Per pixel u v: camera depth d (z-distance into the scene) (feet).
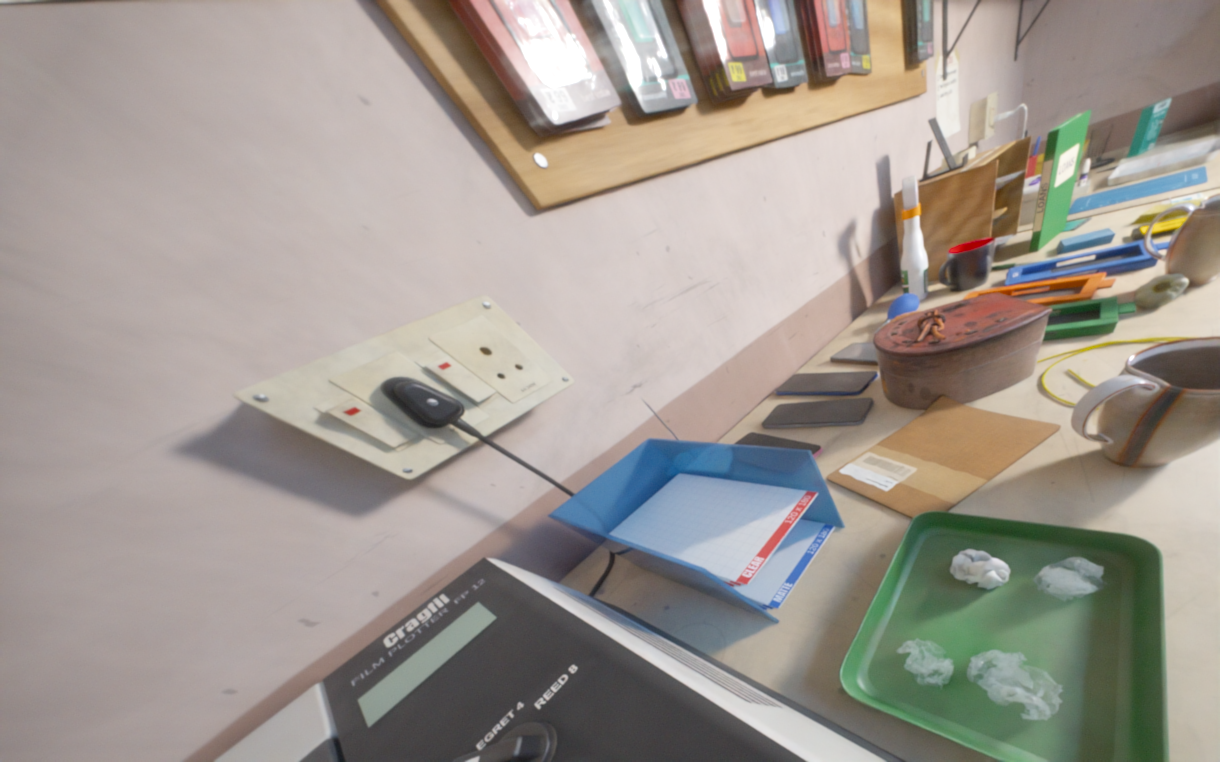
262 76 0.695
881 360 1.489
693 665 0.606
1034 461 1.140
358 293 0.860
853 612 0.950
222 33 0.656
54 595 0.683
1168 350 0.872
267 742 0.602
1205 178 2.548
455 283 0.983
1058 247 2.384
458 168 0.927
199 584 0.804
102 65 0.590
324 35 0.733
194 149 0.666
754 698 0.557
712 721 0.409
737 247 1.674
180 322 0.702
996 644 0.784
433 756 0.485
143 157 0.634
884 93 2.124
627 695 0.464
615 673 0.494
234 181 0.704
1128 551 0.815
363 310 0.873
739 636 1.000
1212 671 0.654
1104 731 0.633
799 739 0.410
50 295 0.609
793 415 1.775
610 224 1.236
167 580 0.771
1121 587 0.792
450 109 0.889
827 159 1.971
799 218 1.934
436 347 0.888
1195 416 0.774
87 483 0.677
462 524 1.153
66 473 0.660
